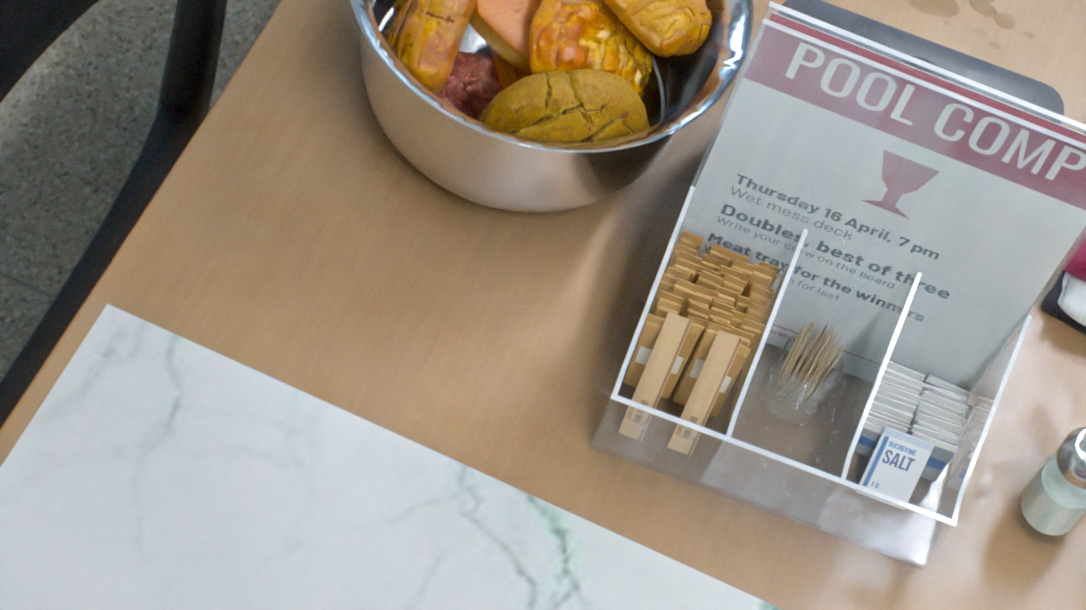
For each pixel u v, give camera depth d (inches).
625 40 61.27
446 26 59.81
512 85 58.58
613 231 62.54
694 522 58.84
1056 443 63.13
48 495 54.49
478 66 63.25
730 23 61.05
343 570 55.56
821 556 59.37
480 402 58.85
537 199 60.15
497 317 60.22
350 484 56.72
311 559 55.48
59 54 94.30
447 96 62.54
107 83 94.24
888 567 59.75
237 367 57.44
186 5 70.58
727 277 58.15
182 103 73.24
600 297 61.39
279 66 62.21
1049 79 69.63
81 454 55.21
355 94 62.43
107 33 95.42
